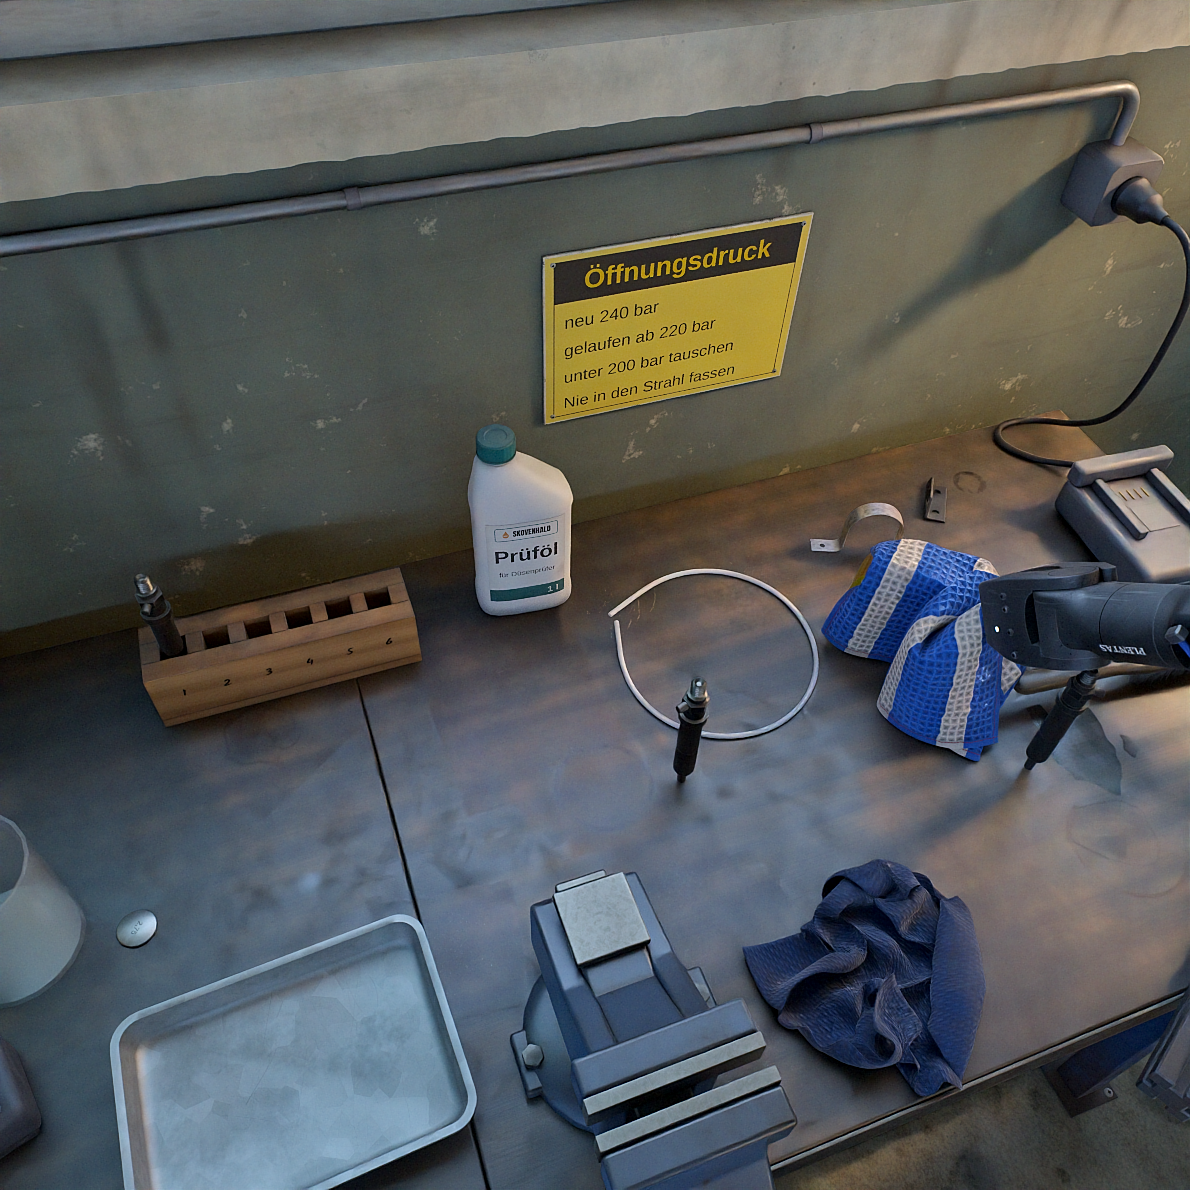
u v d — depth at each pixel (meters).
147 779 0.979
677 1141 0.633
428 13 0.883
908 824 0.976
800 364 1.237
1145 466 1.224
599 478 1.259
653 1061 0.663
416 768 0.997
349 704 1.043
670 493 1.326
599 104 0.911
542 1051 0.809
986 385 1.392
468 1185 0.765
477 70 0.853
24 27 0.791
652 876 0.932
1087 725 1.059
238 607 1.025
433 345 1.034
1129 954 0.900
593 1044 0.700
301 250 0.913
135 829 0.945
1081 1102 1.641
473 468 0.991
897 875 0.898
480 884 0.921
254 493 1.091
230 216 0.851
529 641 1.105
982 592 0.950
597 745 1.021
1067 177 1.169
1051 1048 0.847
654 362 1.147
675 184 0.997
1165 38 1.077
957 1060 0.819
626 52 0.886
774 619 1.138
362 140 0.861
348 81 0.824
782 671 1.090
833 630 1.097
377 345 1.011
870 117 1.005
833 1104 0.811
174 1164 0.766
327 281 0.943
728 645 1.111
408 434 1.105
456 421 1.115
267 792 0.974
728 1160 0.640
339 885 0.916
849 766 1.016
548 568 1.082
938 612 0.988
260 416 1.023
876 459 1.321
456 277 0.987
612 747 1.020
